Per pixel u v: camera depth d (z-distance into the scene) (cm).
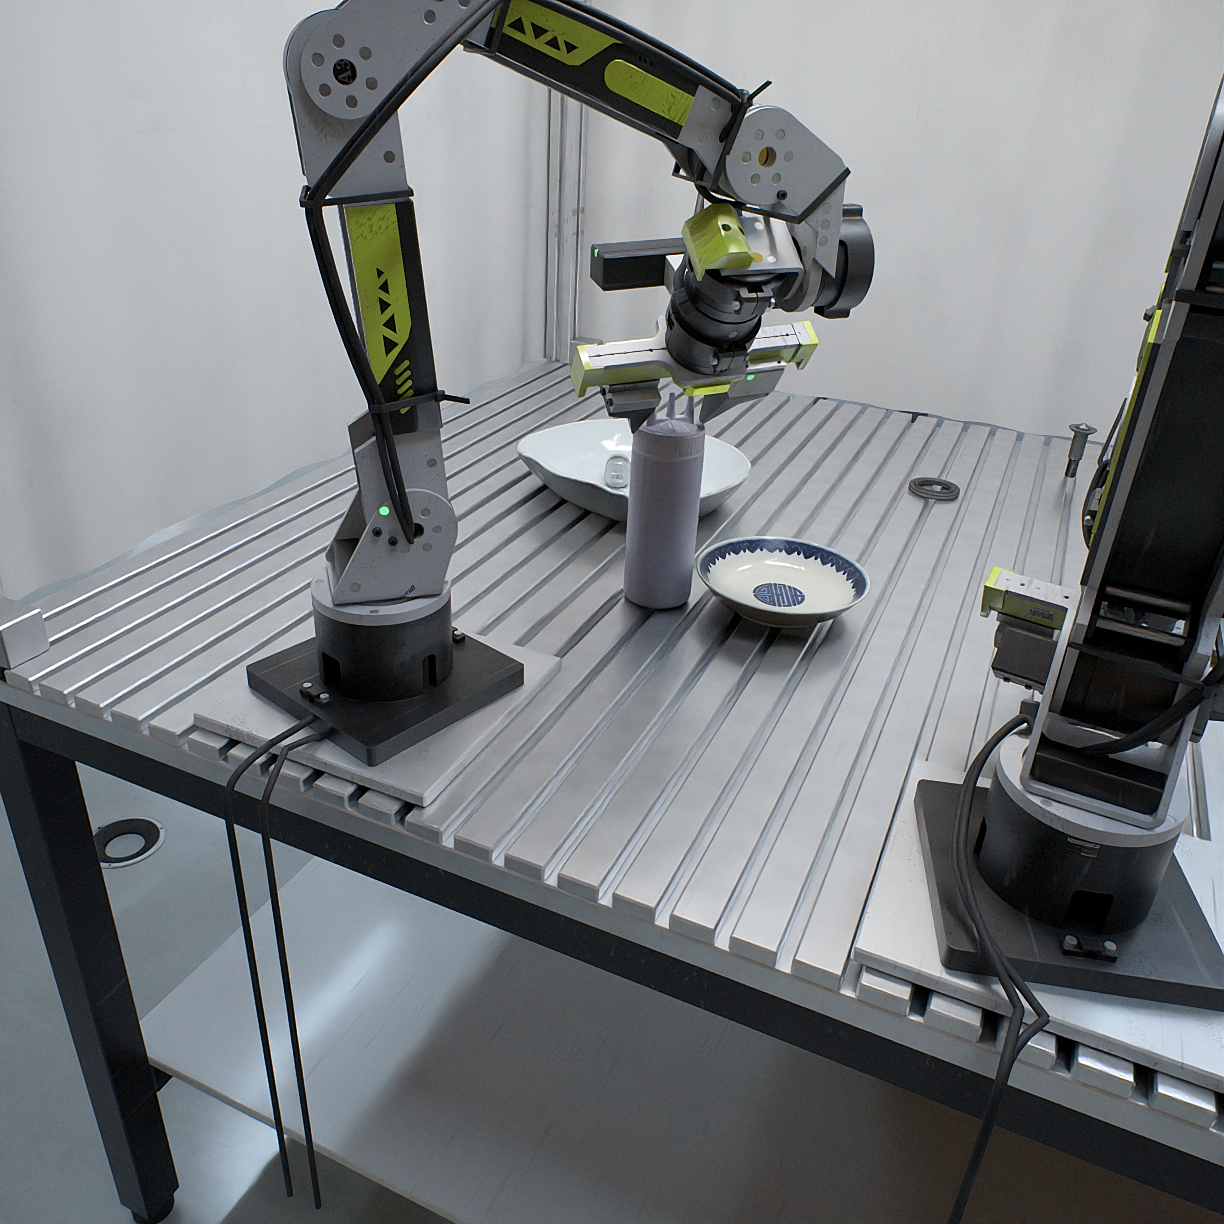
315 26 51.5
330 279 56.1
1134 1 114.3
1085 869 51.3
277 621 83.2
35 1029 132.6
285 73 54.3
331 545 70.8
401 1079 102.5
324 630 67.8
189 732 70.3
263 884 157.4
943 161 128.8
